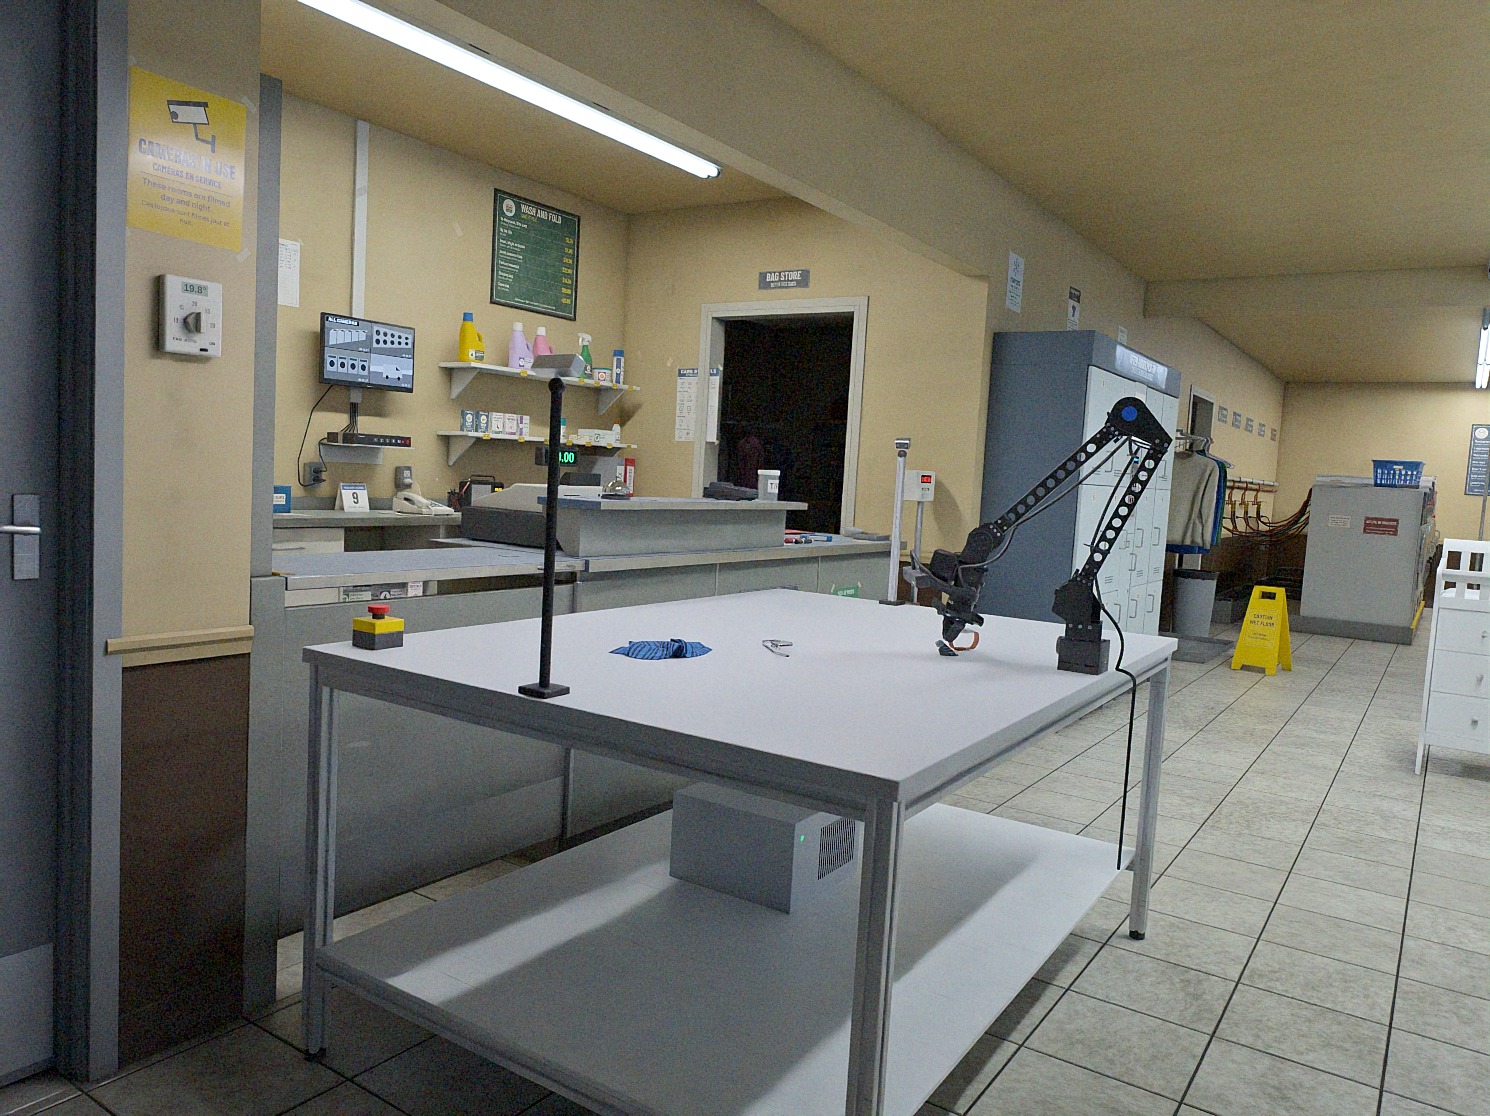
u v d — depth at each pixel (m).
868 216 4.152
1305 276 7.019
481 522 3.353
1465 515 12.514
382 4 3.530
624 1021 1.846
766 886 2.362
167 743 2.042
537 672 1.902
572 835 3.088
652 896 2.386
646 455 6.421
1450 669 4.732
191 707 2.075
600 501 2.941
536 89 4.129
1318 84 3.817
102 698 1.924
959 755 1.523
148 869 2.034
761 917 2.307
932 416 5.376
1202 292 7.375
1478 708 4.678
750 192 5.752
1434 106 3.964
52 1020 1.989
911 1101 1.658
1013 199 5.360
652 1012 1.882
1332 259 6.558
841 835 2.510
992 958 2.172
